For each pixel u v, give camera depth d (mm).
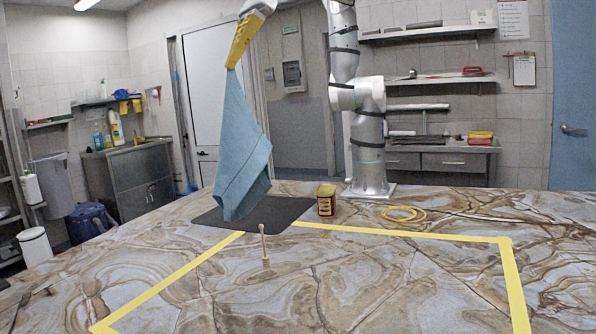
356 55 1109
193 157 3474
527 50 1872
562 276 552
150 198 3523
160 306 630
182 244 925
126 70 3794
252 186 697
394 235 856
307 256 797
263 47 4816
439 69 2211
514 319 474
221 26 2931
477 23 1854
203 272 760
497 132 2121
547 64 1830
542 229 758
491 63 2022
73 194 3271
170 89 3566
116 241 976
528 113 1979
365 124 1121
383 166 1176
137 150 3349
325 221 1001
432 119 2331
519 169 2101
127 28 3710
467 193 1099
